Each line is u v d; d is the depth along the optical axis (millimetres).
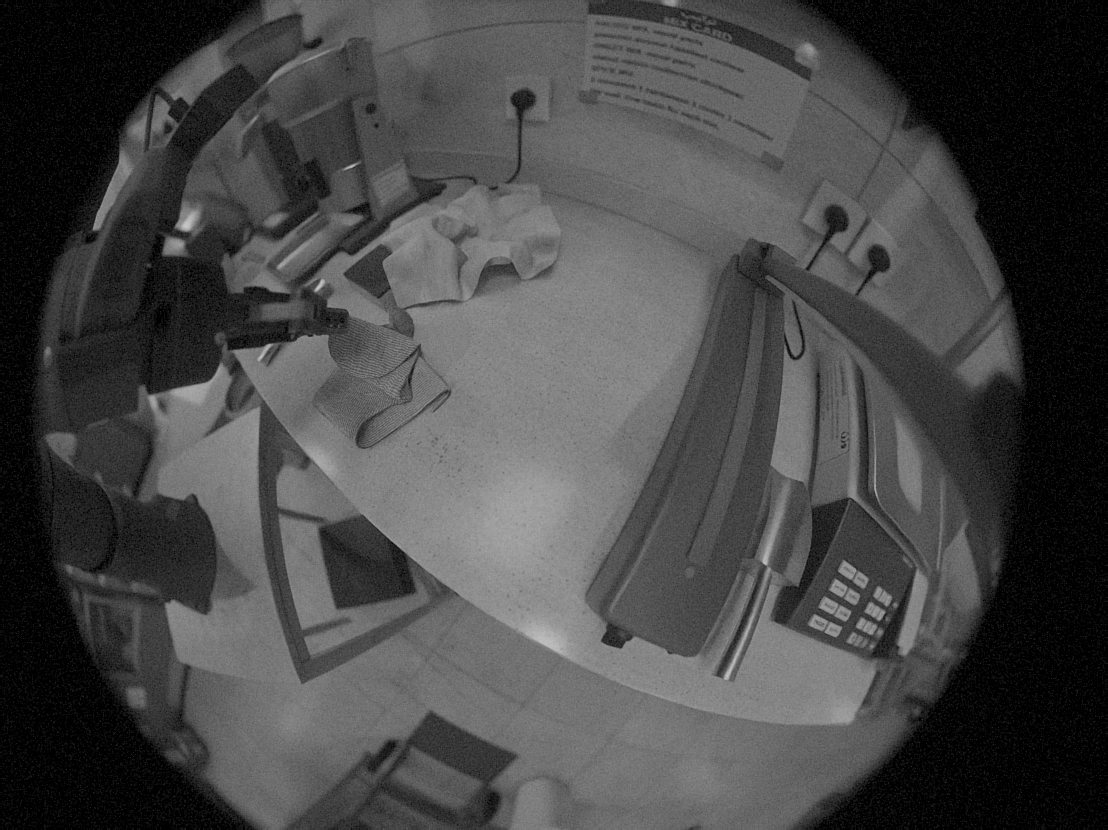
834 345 257
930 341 153
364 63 171
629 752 638
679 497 179
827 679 130
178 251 426
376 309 332
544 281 344
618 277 349
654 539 168
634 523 200
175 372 75
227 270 382
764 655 167
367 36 194
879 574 131
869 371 67
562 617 201
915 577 101
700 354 272
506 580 214
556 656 854
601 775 588
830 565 154
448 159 473
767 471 185
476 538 228
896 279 166
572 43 189
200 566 195
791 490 227
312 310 139
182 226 388
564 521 233
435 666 827
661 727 682
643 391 281
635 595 155
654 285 345
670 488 183
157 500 171
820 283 111
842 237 202
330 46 109
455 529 230
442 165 493
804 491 214
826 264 257
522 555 222
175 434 1190
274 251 435
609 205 416
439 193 457
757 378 212
